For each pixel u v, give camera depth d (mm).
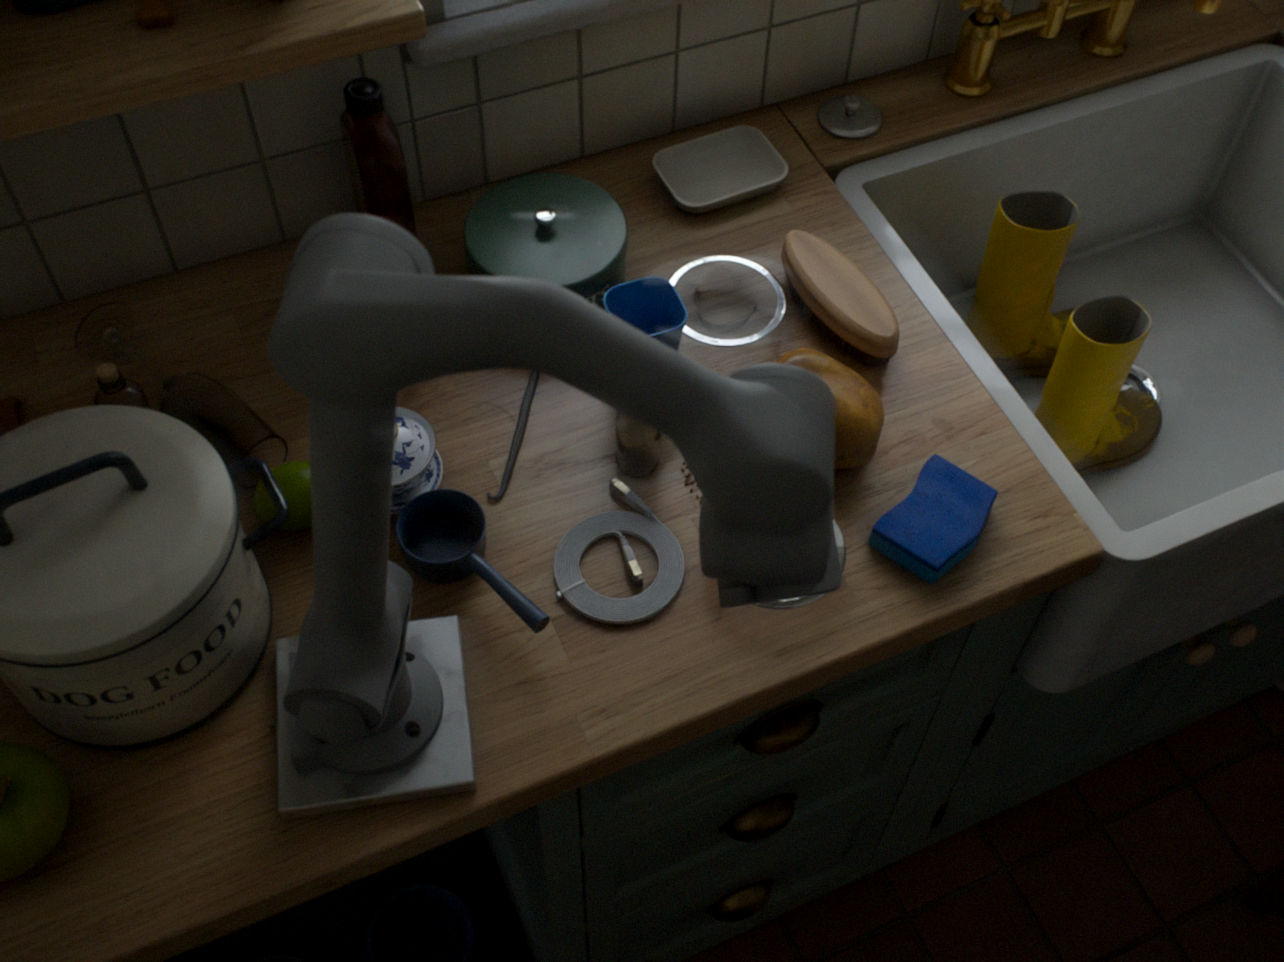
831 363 1175
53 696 948
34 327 1254
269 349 640
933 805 1674
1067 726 1675
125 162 1183
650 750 1064
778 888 1669
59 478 902
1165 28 1583
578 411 1224
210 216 1266
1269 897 1860
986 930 1872
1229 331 1652
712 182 1395
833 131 1448
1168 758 2034
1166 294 1683
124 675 936
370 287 629
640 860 1367
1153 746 2042
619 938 1557
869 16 1435
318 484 760
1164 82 1542
